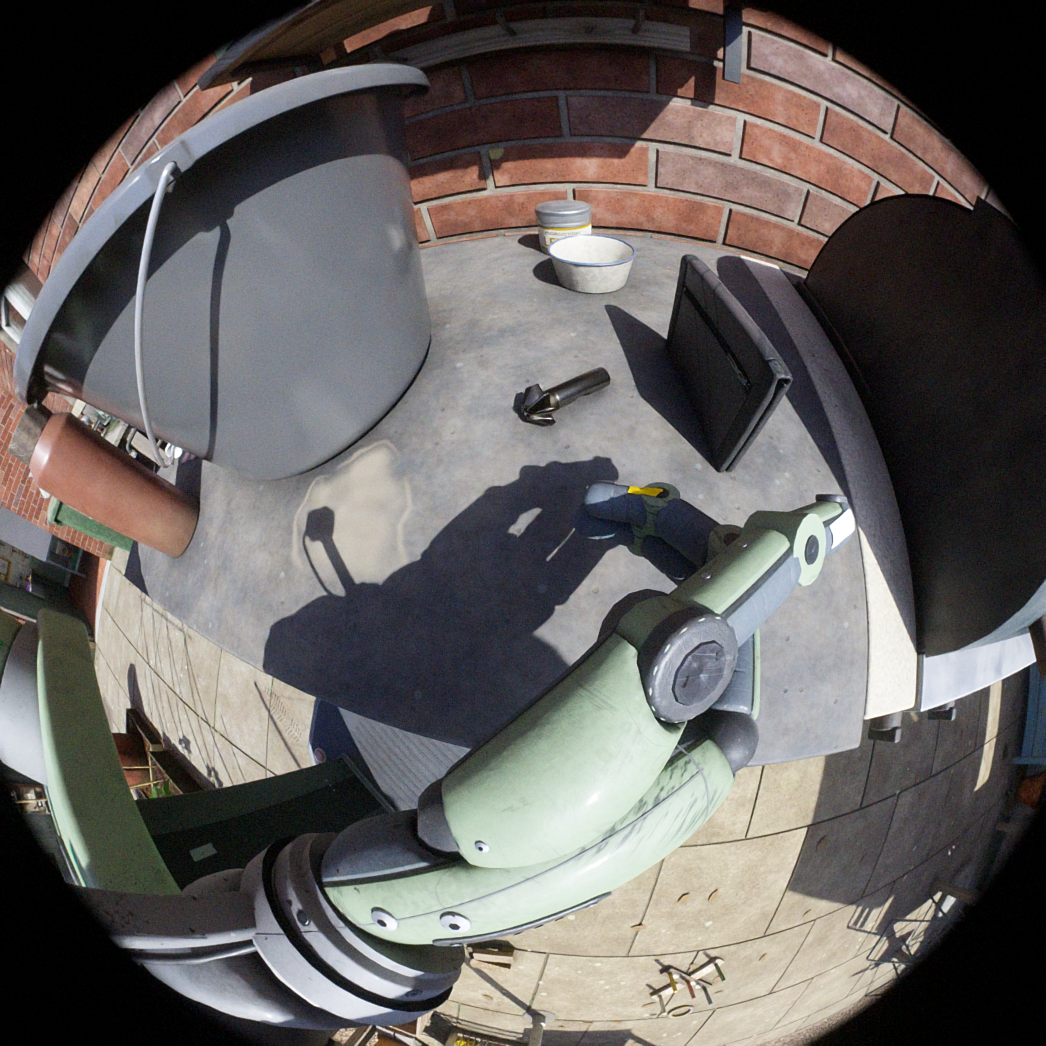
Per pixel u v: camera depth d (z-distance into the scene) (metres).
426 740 0.732
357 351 0.173
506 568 0.199
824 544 0.062
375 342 0.181
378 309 0.165
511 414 0.238
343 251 0.114
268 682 1.084
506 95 0.164
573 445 0.222
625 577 0.188
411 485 0.227
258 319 0.104
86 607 1.560
